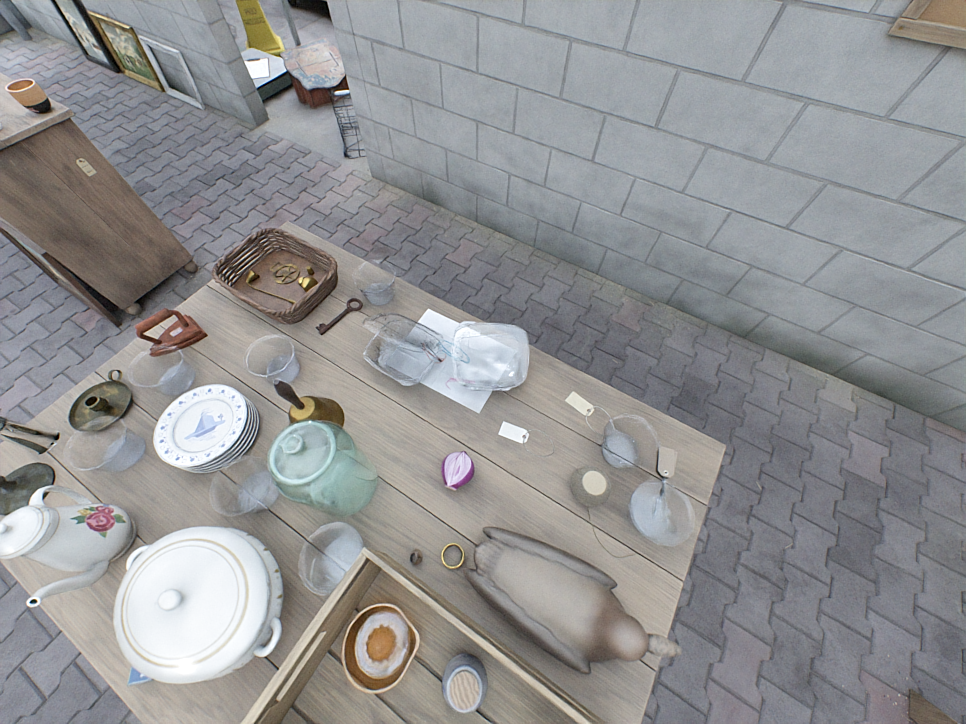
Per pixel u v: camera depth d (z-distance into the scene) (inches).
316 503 32.02
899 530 59.41
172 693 26.05
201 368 38.40
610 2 49.86
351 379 37.78
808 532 59.20
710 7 45.41
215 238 90.92
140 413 36.02
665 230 68.74
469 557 30.03
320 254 42.44
